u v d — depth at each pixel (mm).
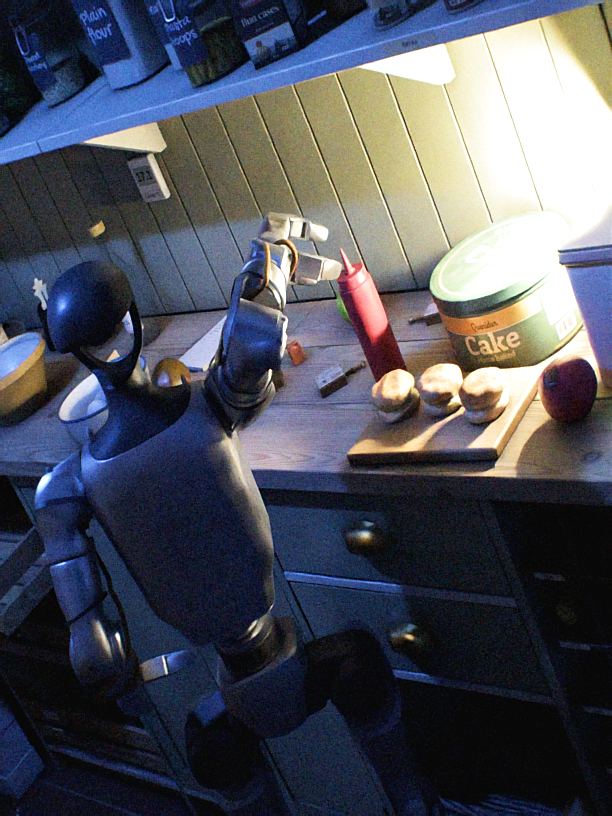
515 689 1921
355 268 1929
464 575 1846
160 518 1696
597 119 1815
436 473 1732
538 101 1860
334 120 2124
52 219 2776
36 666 3254
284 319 1521
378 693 1875
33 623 2906
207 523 1708
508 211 2002
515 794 2384
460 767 2483
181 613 1760
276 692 1827
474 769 2439
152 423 1666
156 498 1685
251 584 1756
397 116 2037
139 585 1743
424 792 2024
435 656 1999
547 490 1612
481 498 1698
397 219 2156
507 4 1514
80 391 2447
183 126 2359
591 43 1756
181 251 2560
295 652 1825
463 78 1920
